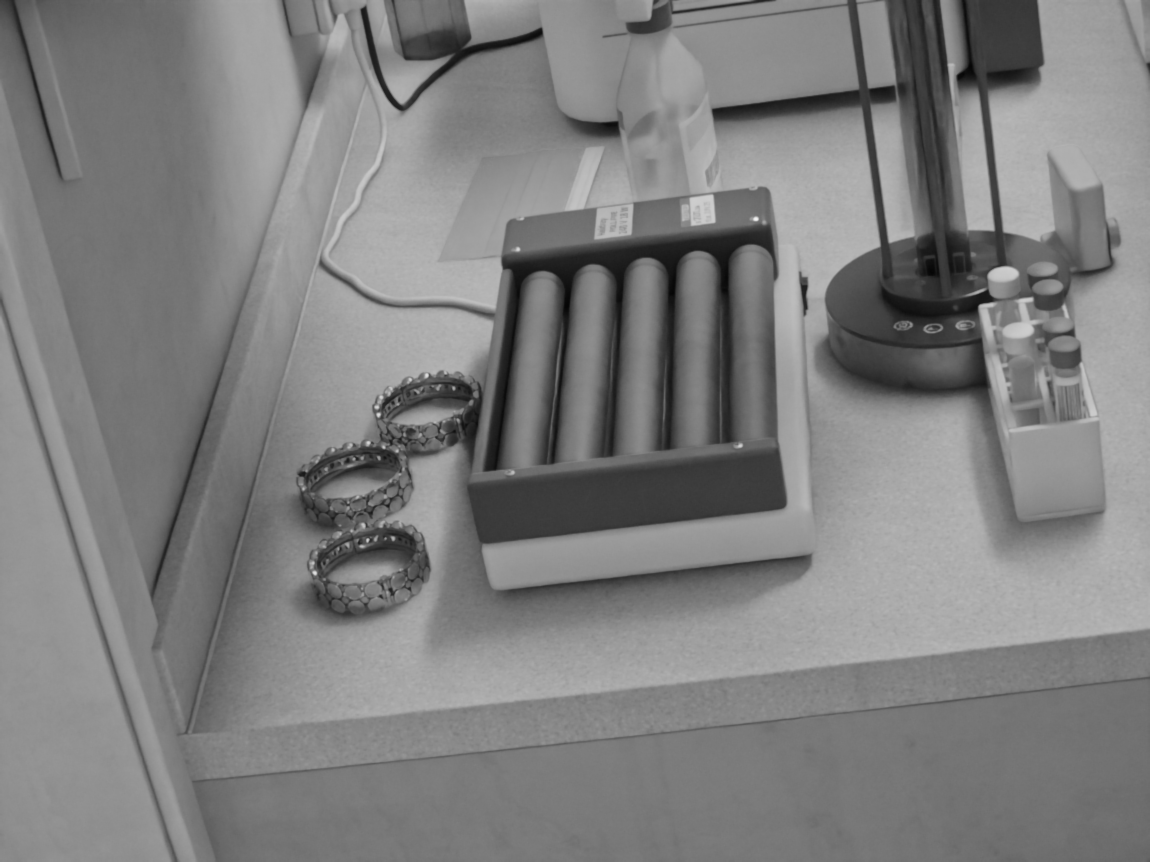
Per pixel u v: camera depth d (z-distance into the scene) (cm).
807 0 211.3
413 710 156.7
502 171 216.1
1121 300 182.9
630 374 170.1
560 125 222.1
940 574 159.3
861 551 162.7
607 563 162.7
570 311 179.7
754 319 173.4
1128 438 168.3
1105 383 174.2
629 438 163.5
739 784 158.1
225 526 172.6
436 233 208.9
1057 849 159.6
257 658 163.8
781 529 161.0
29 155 147.8
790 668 154.0
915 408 175.5
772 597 160.3
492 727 156.8
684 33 213.3
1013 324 161.3
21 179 142.0
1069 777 156.9
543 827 160.4
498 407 171.0
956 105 205.9
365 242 209.6
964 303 177.4
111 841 157.4
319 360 194.6
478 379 188.3
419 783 159.2
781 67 214.3
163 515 165.6
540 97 227.6
